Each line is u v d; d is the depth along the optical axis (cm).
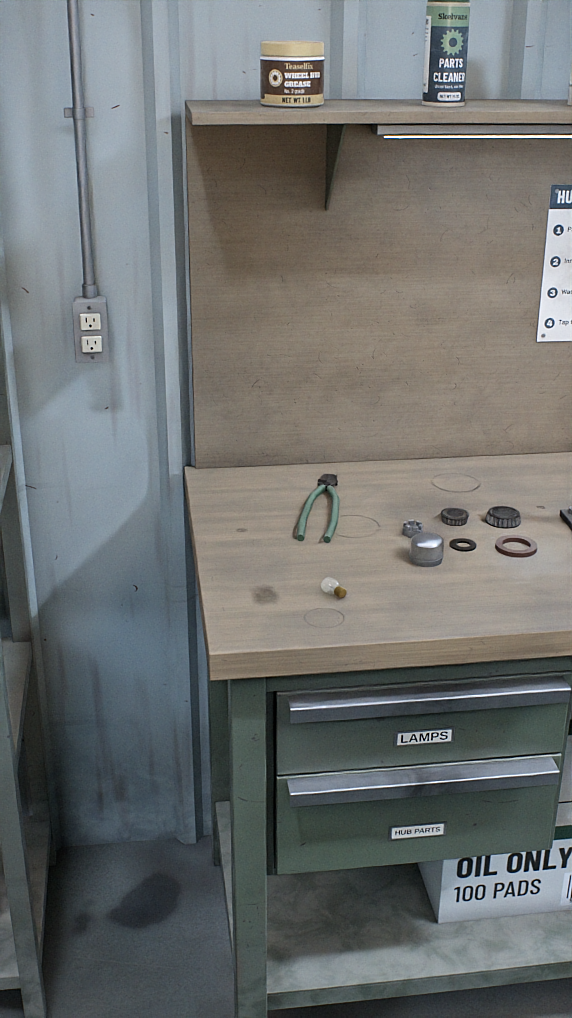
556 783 169.6
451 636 156.0
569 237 199.9
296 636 155.8
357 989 189.4
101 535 216.3
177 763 238.5
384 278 198.8
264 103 173.8
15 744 187.6
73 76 178.7
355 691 161.9
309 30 184.3
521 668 164.2
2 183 187.9
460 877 197.3
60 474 210.2
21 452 207.3
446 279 200.4
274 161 188.2
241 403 204.8
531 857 197.6
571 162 194.7
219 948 219.3
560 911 204.0
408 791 166.4
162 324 199.2
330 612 161.8
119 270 196.3
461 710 161.7
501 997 208.5
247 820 167.8
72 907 228.8
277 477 205.6
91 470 210.7
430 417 210.8
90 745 235.4
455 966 192.4
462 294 201.9
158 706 233.6
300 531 182.8
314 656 154.0
